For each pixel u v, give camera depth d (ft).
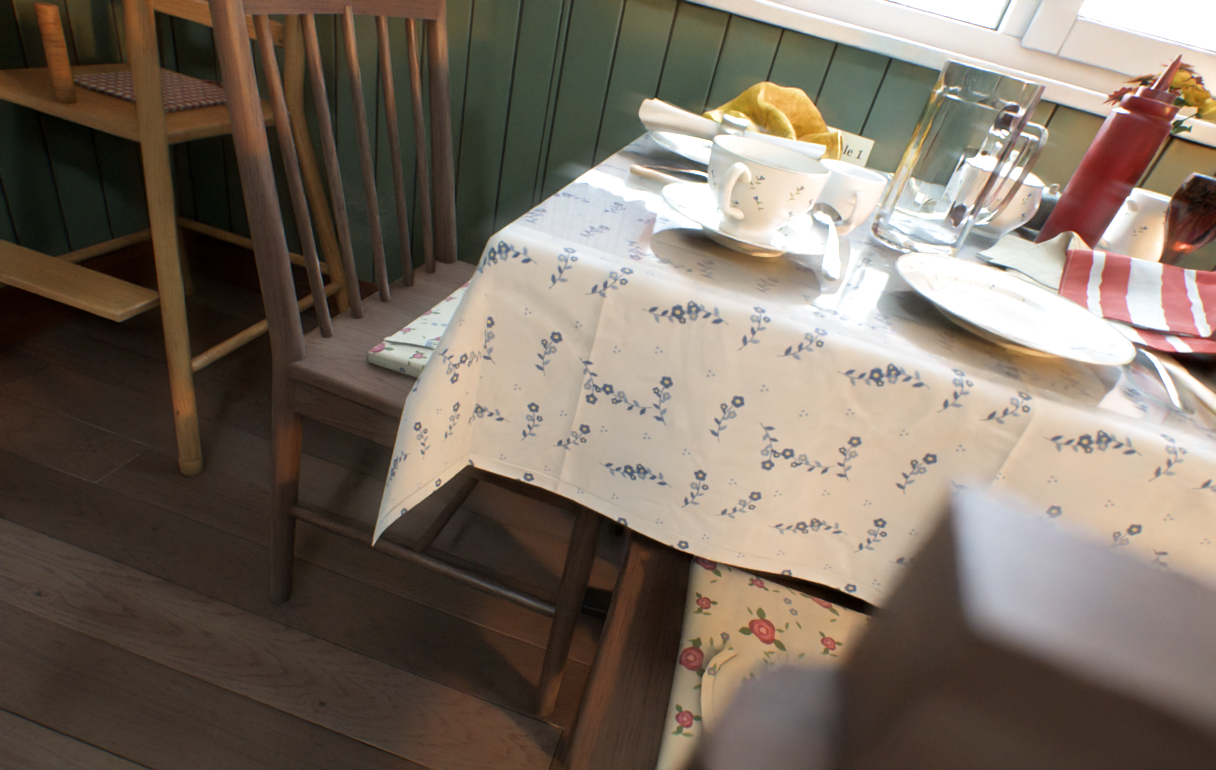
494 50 4.205
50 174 4.265
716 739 0.207
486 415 1.589
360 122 2.583
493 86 4.315
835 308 1.477
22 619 2.874
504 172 4.583
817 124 2.768
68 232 4.507
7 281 3.239
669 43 3.956
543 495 2.446
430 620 3.338
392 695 2.973
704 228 1.612
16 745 2.483
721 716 0.213
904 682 0.178
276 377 2.468
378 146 4.707
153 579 3.175
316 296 2.523
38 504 3.373
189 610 3.086
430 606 3.406
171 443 3.929
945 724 0.166
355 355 2.565
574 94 4.221
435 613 3.378
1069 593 0.164
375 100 4.548
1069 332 1.577
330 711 2.853
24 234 4.228
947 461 1.374
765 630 1.794
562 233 1.475
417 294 3.099
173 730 2.648
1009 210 2.292
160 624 2.999
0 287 3.843
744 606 1.846
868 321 1.457
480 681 3.127
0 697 2.603
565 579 2.582
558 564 3.840
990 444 1.332
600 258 1.401
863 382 1.332
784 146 2.216
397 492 1.619
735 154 1.467
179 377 3.508
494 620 3.423
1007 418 1.301
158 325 4.869
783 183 1.460
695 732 1.498
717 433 1.433
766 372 1.361
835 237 1.561
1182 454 1.272
